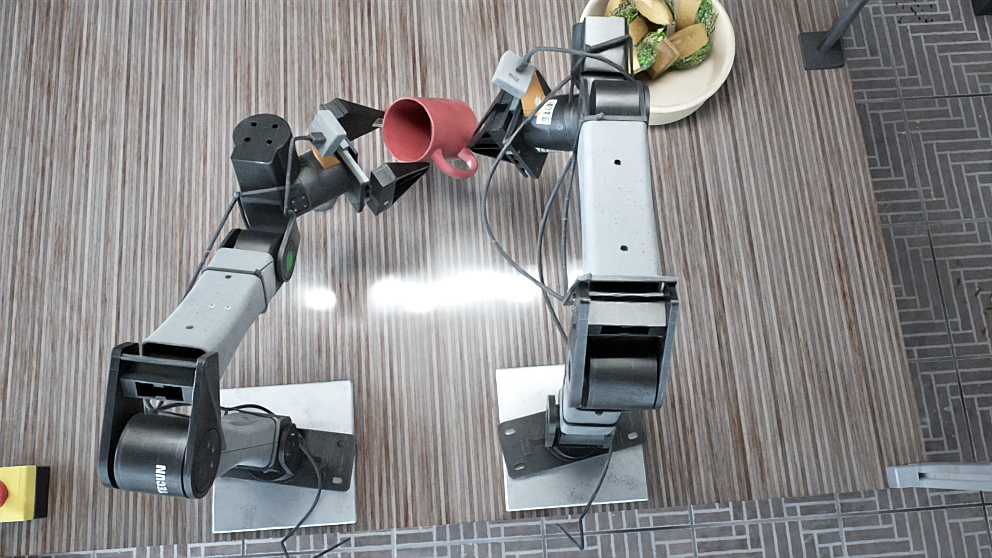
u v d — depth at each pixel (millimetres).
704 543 1751
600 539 1753
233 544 1748
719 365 1059
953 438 1807
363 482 1022
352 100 1152
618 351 636
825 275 1090
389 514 1012
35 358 1060
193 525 1008
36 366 1057
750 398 1049
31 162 1128
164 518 1010
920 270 1904
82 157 1130
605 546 1749
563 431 865
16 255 1094
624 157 677
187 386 618
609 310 613
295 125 1142
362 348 1064
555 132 818
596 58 752
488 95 1154
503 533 1756
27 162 1128
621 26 771
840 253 1097
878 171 1965
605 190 662
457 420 1041
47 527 1007
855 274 1090
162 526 1008
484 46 1174
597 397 635
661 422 1041
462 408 1045
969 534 1756
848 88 1159
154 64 1166
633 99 705
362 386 1052
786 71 1165
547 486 1004
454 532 1756
